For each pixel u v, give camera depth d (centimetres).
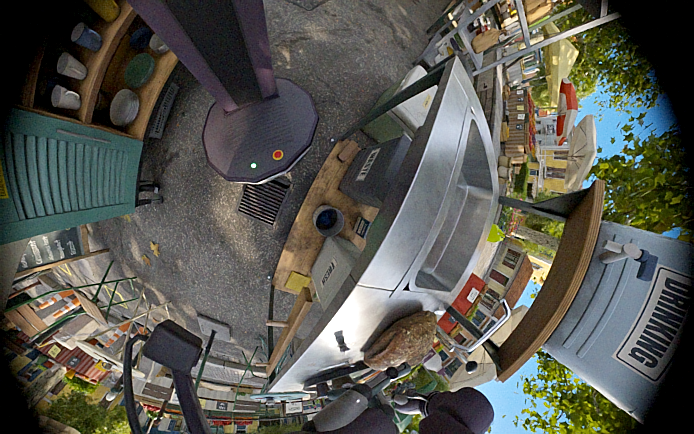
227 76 14.5
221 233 71.0
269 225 82.3
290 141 48.4
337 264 62.8
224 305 87.3
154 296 50.9
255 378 80.9
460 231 33.3
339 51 42.6
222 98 21.5
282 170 53.1
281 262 82.6
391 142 43.2
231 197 66.7
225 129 34.4
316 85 54.4
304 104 42.4
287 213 83.9
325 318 15.5
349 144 66.4
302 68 44.8
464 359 18.1
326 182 75.0
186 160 43.1
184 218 54.9
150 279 46.9
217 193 61.7
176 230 53.6
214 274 76.4
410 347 15.3
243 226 76.0
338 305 14.4
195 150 43.9
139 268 39.0
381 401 5.7
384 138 73.3
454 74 7.2
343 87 59.5
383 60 51.9
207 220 63.9
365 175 52.7
